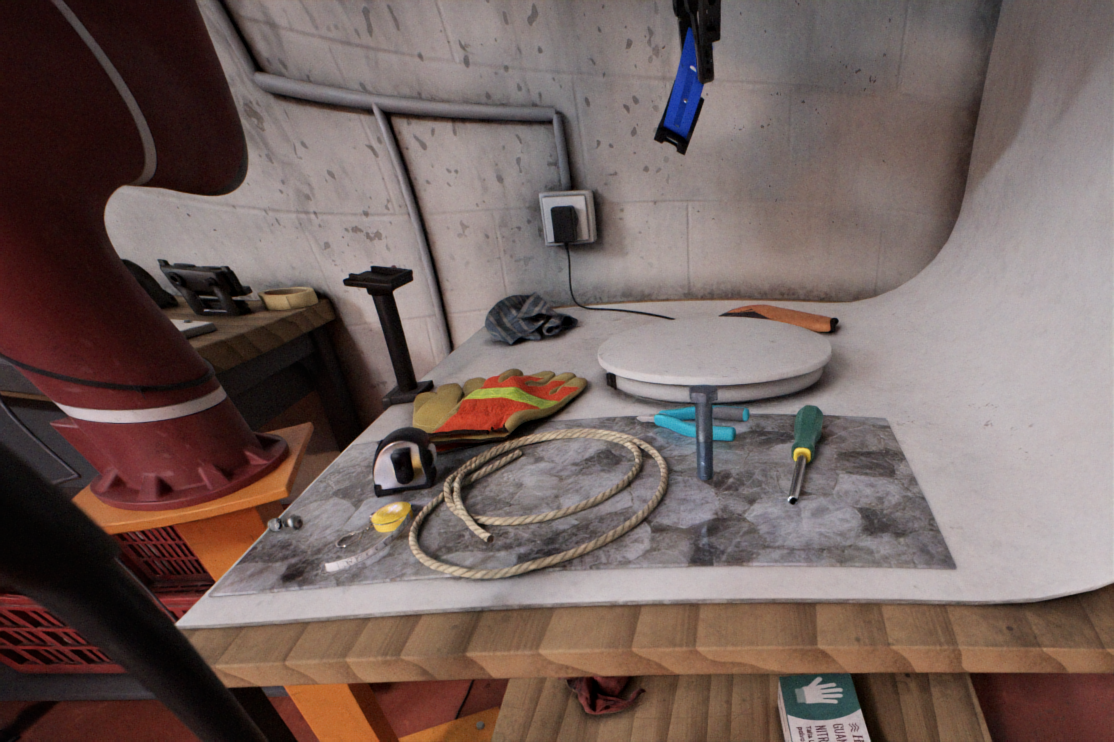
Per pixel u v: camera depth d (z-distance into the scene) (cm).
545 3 84.1
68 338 49.8
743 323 87.3
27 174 44.8
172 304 101.0
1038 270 75.9
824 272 117.9
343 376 122.5
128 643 22.5
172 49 51.4
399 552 50.7
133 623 22.3
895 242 113.1
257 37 86.7
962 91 93.2
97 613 21.4
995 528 55.5
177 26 51.7
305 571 49.0
